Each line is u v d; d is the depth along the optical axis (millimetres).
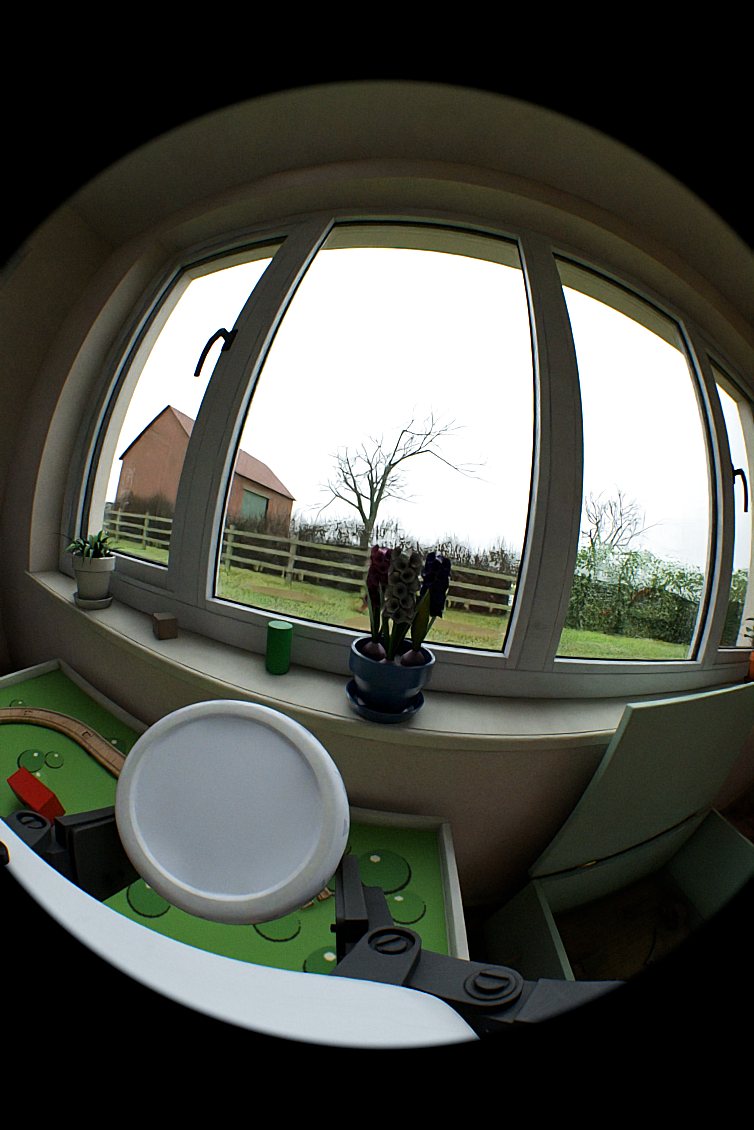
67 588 410
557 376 391
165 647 364
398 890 177
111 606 429
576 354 385
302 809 57
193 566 449
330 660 439
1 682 157
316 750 75
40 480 376
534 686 420
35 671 254
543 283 374
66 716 229
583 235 291
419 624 357
